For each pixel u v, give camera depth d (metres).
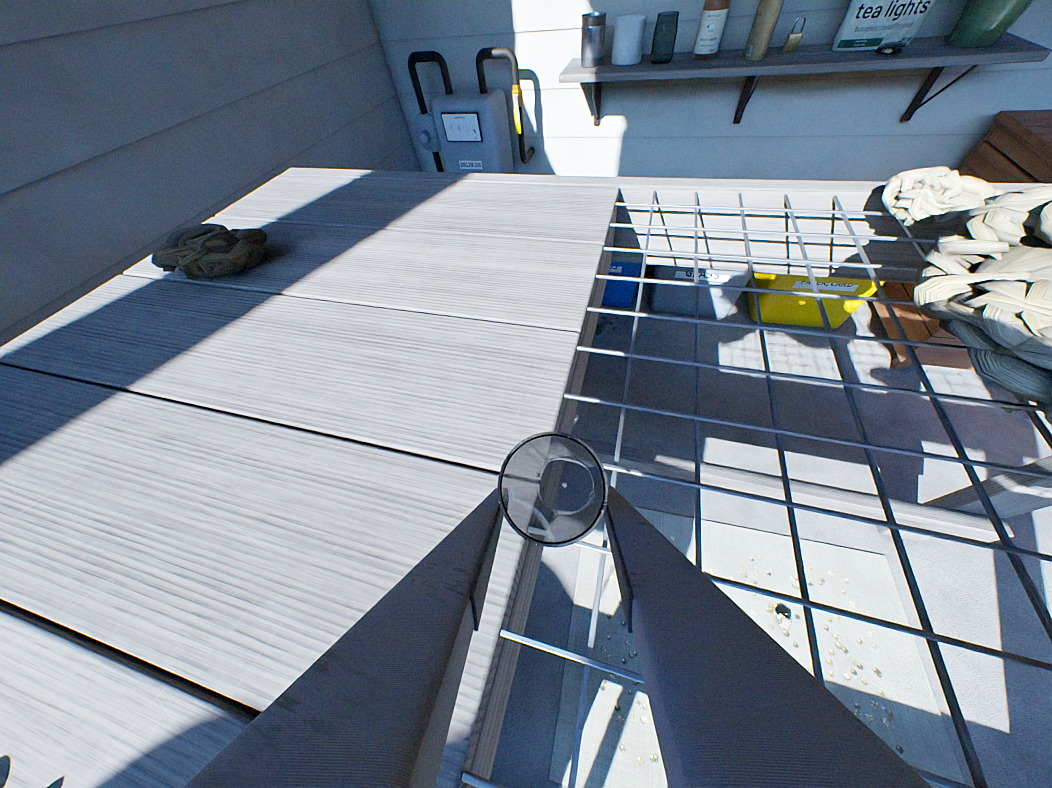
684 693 0.063
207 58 0.825
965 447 1.063
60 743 0.156
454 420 0.243
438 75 1.340
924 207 0.317
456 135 1.290
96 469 0.242
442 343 0.291
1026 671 0.760
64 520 0.221
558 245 0.368
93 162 0.686
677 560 0.098
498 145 1.307
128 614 0.185
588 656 0.162
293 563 0.194
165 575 0.195
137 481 0.234
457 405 0.251
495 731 0.204
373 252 0.389
